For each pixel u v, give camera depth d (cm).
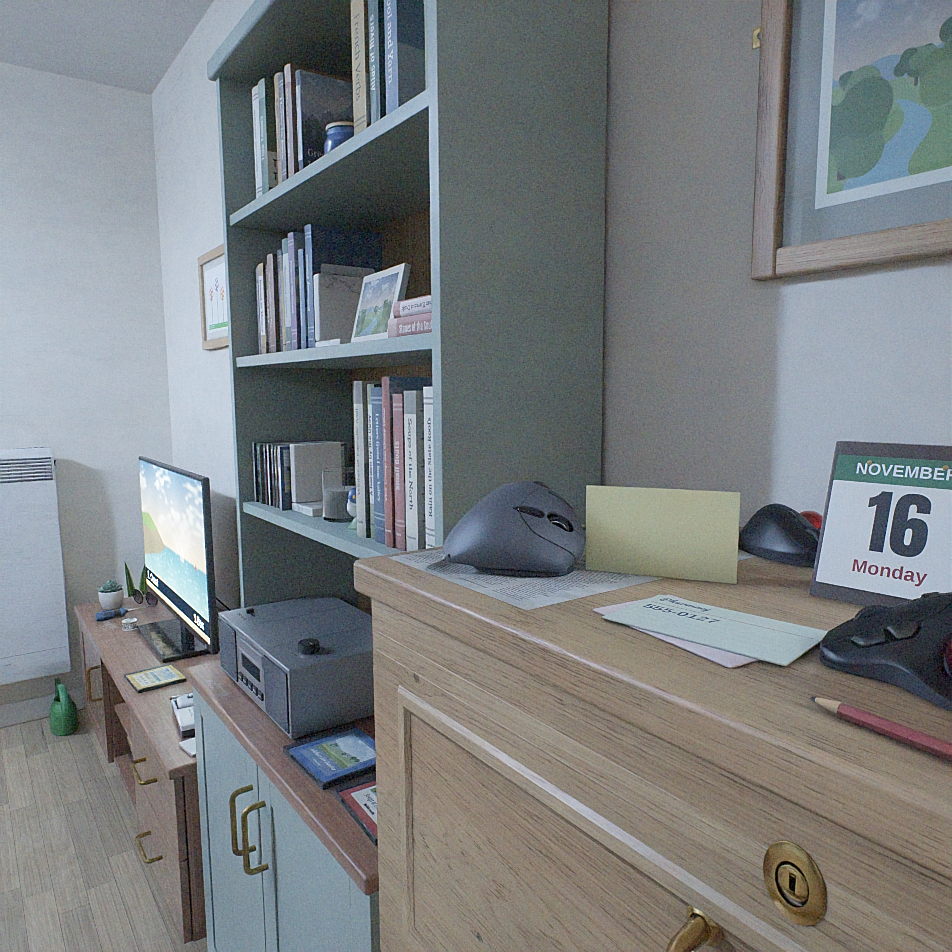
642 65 92.8
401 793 65.6
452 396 86.1
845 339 74.5
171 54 259.2
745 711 35.8
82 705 300.0
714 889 38.2
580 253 95.8
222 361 245.2
